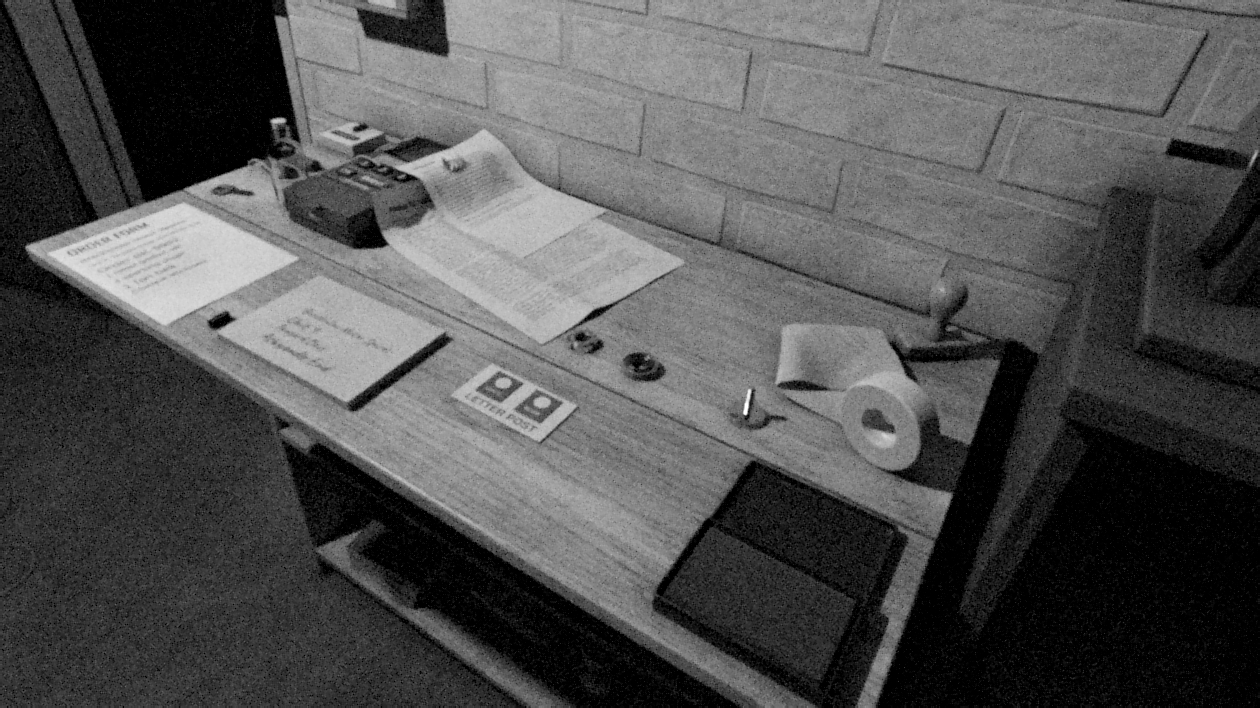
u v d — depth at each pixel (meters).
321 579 1.314
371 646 1.215
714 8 0.699
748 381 0.627
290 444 1.111
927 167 0.659
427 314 0.686
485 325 0.676
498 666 1.116
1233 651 0.571
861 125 0.673
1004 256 0.656
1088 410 0.369
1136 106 0.552
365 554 1.192
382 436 0.556
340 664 1.187
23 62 1.578
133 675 1.158
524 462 0.540
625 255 0.786
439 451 0.546
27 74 1.590
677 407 0.596
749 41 0.696
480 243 0.790
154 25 2.471
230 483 1.485
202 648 1.198
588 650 1.030
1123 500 0.682
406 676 1.176
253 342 0.627
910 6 0.604
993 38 0.582
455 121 0.961
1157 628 0.580
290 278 0.727
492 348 0.649
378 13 0.946
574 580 0.460
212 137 2.692
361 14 0.964
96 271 0.722
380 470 0.531
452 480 0.523
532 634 1.096
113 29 2.605
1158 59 0.532
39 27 1.579
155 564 1.323
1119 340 0.401
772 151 0.734
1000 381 0.712
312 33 1.036
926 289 0.711
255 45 3.063
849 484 0.535
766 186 0.756
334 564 1.253
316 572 1.325
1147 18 0.526
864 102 0.662
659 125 0.792
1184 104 0.537
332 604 1.274
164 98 2.485
